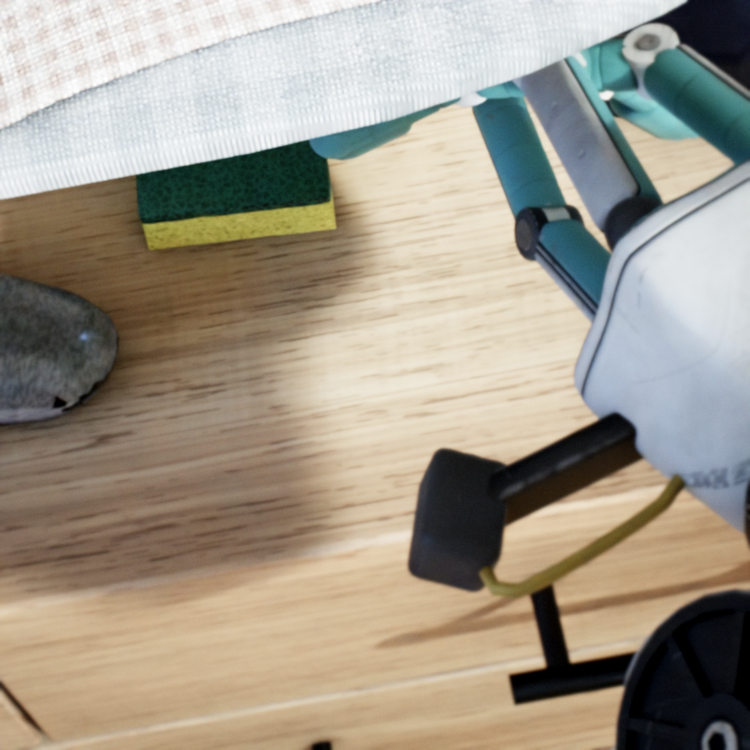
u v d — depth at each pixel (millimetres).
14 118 443
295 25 448
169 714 754
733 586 719
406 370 627
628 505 607
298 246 650
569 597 699
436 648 730
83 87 444
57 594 606
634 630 750
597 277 537
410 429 618
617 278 458
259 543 607
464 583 462
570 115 502
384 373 627
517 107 586
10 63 450
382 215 651
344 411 623
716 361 439
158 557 608
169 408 629
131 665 690
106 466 623
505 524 460
